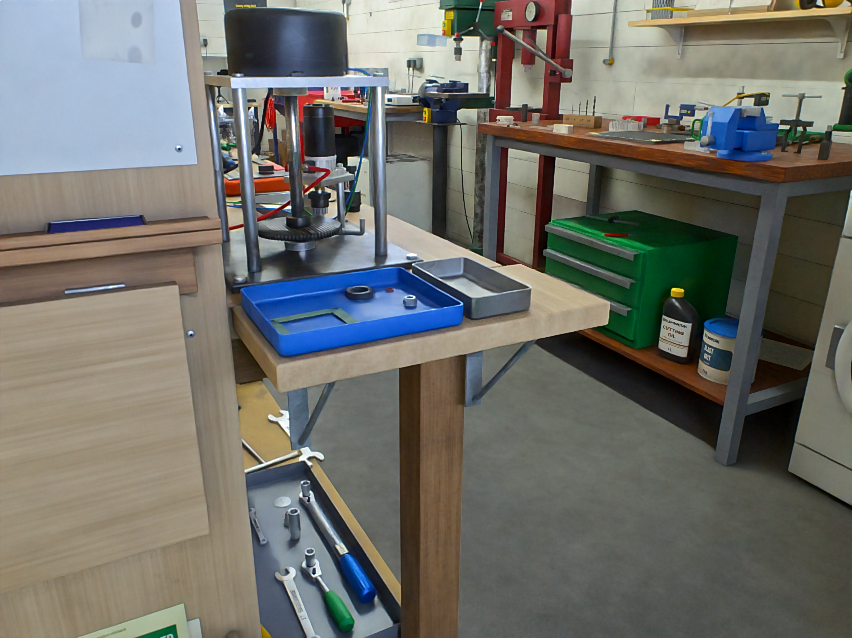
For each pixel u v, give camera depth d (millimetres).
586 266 2499
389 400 2462
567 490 1949
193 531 731
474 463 2078
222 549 796
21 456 625
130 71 597
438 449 952
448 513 1000
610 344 2448
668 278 2370
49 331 602
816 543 1740
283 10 747
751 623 1489
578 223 2649
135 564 751
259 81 733
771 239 1827
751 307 1903
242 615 839
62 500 655
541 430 2267
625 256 2312
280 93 824
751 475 2026
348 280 759
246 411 1920
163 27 598
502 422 2316
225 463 762
